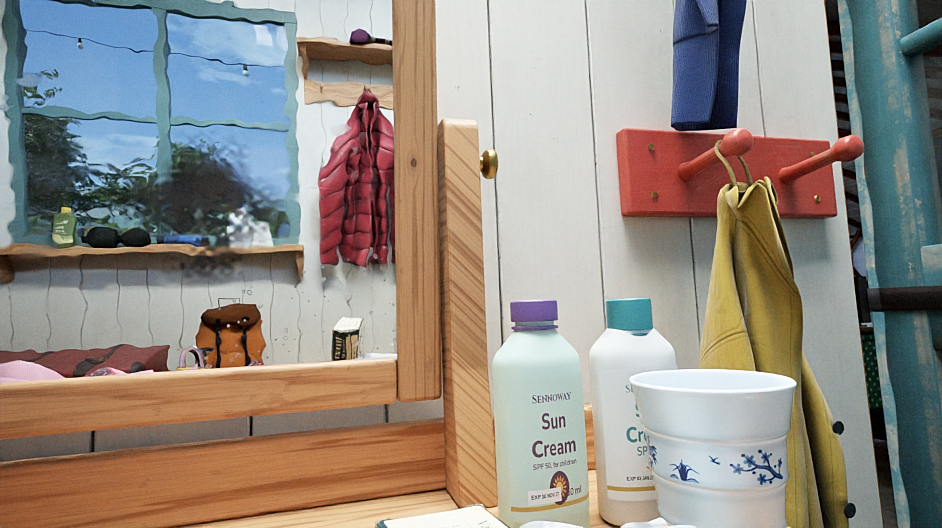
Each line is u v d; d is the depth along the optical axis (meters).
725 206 0.469
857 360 0.613
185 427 0.419
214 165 0.390
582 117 0.548
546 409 0.330
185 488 0.385
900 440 0.658
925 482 0.629
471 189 0.430
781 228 0.471
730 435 0.270
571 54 0.552
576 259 0.529
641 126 0.567
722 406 0.270
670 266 0.558
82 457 0.373
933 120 2.824
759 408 0.269
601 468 0.360
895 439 0.664
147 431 0.411
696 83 0.524
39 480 0.362
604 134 0.553
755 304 0.449
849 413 0.602
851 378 0.608
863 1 0.695
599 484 0.364
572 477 0.332
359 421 0.455
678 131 0.559
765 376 0.322
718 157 0.504
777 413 0.273
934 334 0.615
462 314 0.416
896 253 0.656
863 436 0.603
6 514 0.355
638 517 0.348
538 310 0.340
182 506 0.383
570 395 0.338
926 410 0.625
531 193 0.523
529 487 0.322
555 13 0.552
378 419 0.460
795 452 0.426
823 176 0.606
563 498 0.327
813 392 0.448
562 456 0.330
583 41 0.558
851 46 0.714
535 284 0.514
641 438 0.353
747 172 0.486
